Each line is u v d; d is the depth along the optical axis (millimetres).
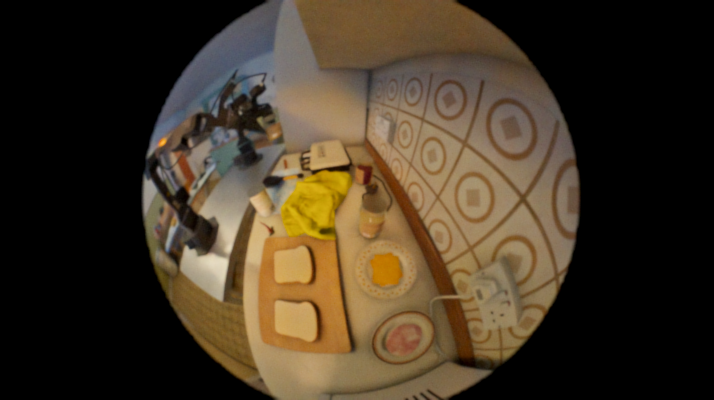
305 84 483
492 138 122
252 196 333
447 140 228
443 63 141
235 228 328
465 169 198
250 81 1062
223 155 1506
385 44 156
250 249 311
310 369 91
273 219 407
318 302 232
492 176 140
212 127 137
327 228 398
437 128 246
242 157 567
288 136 680
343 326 194
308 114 621
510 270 87
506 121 83
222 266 217
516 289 58
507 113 74
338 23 68
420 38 92
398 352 141
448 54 111
